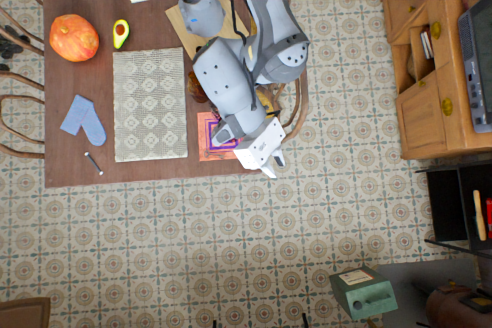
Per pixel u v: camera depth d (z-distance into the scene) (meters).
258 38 0.438
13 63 1.885
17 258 1.754
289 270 1.753
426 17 1.526
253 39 0.466
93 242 1.766
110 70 1.091
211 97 0.503
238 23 1.101
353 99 1.868
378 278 1.502
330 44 1.908
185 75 1.090
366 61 1.896
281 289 1.741
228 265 1.755
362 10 1.935
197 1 0.904
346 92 1.873
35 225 1.775
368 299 1.434
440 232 1.662
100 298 1.731
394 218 1.788
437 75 1.371
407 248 1.769
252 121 0.517
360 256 1.763
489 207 1.398
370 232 1.779
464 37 1.207
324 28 1.920
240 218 1.785
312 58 1.897
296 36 0.425
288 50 0.425
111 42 1.103
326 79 1.882
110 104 1.077
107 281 1.741
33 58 1.890
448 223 1.667
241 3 1.122
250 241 1.770
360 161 1.826
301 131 1.844
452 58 1.253
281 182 1.809
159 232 1.774
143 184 1.805
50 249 1.760
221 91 0.484
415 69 1.588
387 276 1.748
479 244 1.400
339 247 1.769
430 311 1.538
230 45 0.487
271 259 1.759
